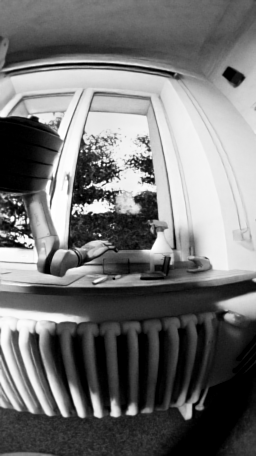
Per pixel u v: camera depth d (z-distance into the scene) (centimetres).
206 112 83.8
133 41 77.5
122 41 77.5
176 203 85.7
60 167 83.1
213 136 76.3
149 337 36.6
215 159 70.9
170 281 42.5
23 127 11.0
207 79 108.6
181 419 26.5
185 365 34.4
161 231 67.2
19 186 14.4
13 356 28.3
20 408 20.4
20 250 68.6
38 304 45.3
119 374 42.0
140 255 76.0
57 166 83.0
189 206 88.7
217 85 106.0
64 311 46.1
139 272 67.9
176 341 35.4
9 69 64.2
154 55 96.7
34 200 36.2
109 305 48.8
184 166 93.2
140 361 44.6
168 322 40.0
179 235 81.8
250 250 61.6
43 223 35.2
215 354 40.2
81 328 36.5
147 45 82.9
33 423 19.3
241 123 89.3
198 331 41.9
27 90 96.6
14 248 70.7
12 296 44.4
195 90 94.3
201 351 39.2
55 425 21.2
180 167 94.8
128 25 53.3
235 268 58.4
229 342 50.4
